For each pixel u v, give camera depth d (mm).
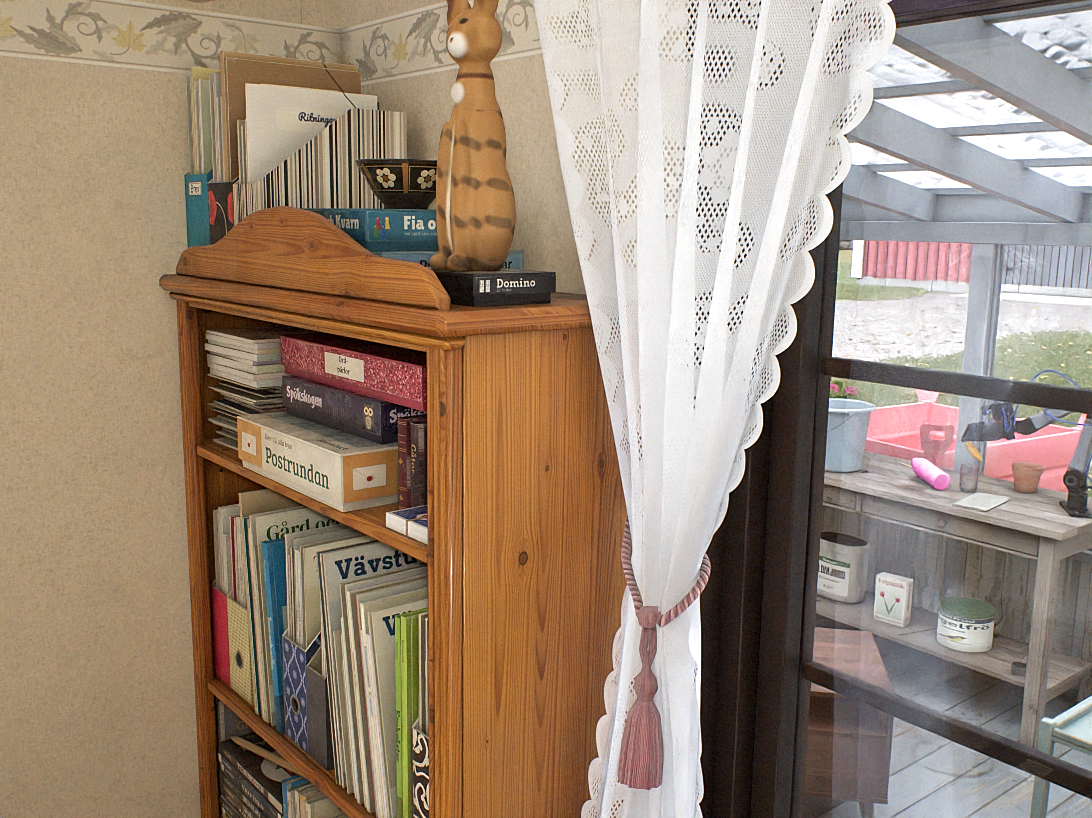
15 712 1562
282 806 1529
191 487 1630
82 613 1603
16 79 1440
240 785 1654
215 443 1618
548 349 1118
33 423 1519
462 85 1110
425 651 1197
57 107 1477
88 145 1510
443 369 1046
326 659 1363
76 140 1499
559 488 1158
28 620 1555
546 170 1357
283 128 1443
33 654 1566
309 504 1326
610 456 1200
